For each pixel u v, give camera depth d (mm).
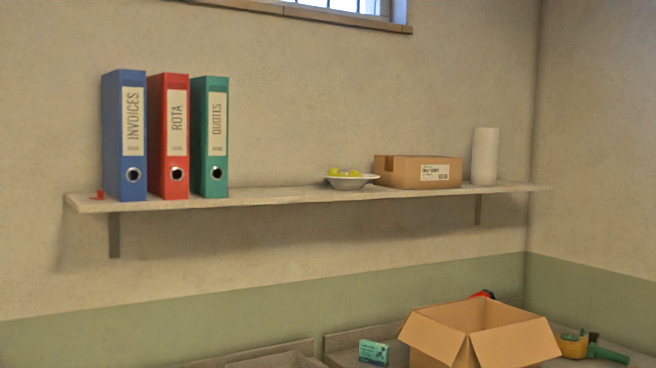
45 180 1389
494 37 2158
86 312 1469
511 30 2203
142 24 1474
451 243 2144
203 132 1371
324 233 1836
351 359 1810
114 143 1303
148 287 1549
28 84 1349
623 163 2004
